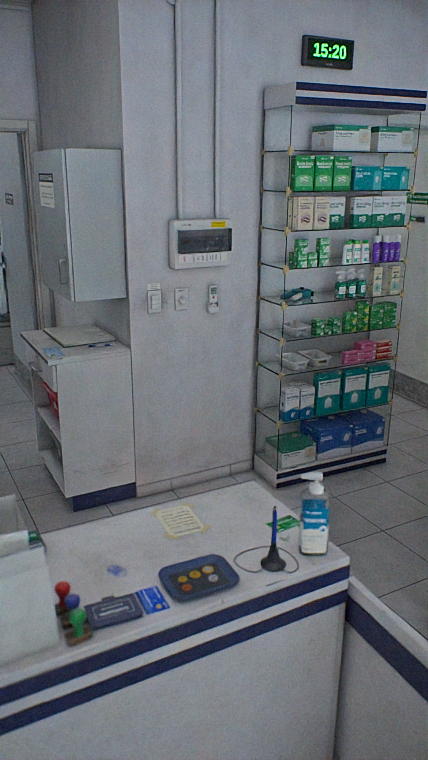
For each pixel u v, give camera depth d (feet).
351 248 11.484
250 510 5.713
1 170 16.795
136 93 9.869
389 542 10.555
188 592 4.575
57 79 12.668
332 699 5.455
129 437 11.561
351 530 10.904
